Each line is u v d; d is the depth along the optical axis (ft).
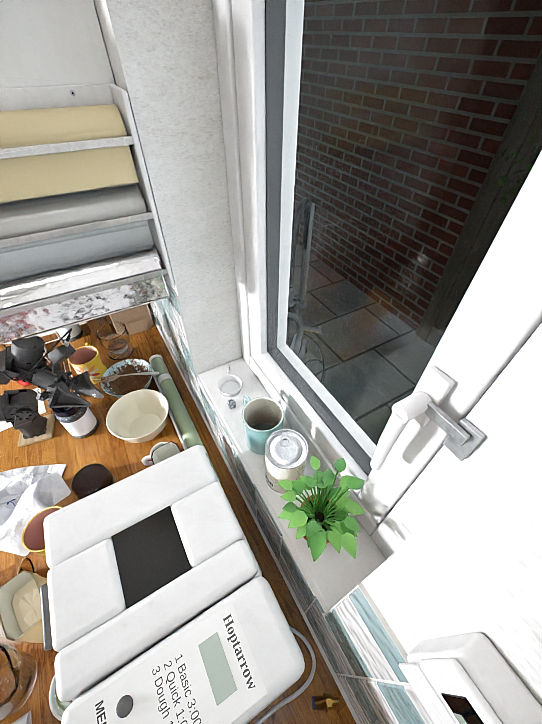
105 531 1.591
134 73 1.310
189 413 3.199
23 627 1.770
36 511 2.407
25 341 2.436
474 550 0.506
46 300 1.654
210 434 3.036
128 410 3.033
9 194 1.342
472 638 0.552
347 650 1.416
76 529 1.593
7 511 2.477
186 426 2.933
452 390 0.953
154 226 1.724
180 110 1.465
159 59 1.321
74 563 1.492
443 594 0.628
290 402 2.181
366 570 1.693
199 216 1.818
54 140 1.314
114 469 2.782
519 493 0.398
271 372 2.298
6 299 1.595
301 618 2.095
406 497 1.347
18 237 1.428
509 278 0.707
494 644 0.547
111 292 1.824
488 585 0.507
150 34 1.262
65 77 1.375
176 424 3.037
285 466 1.730
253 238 1.763
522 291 0.694
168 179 1.619
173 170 1.605
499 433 0.853
